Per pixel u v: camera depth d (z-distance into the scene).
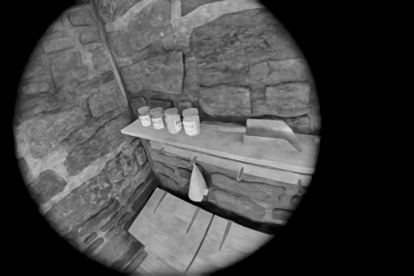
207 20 0.488
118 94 1.008
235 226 0.865
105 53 0.898
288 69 0.417
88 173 0.885
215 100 0.636
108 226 1.023
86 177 0.876
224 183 0.894
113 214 1.077
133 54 0.814
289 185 0.619
